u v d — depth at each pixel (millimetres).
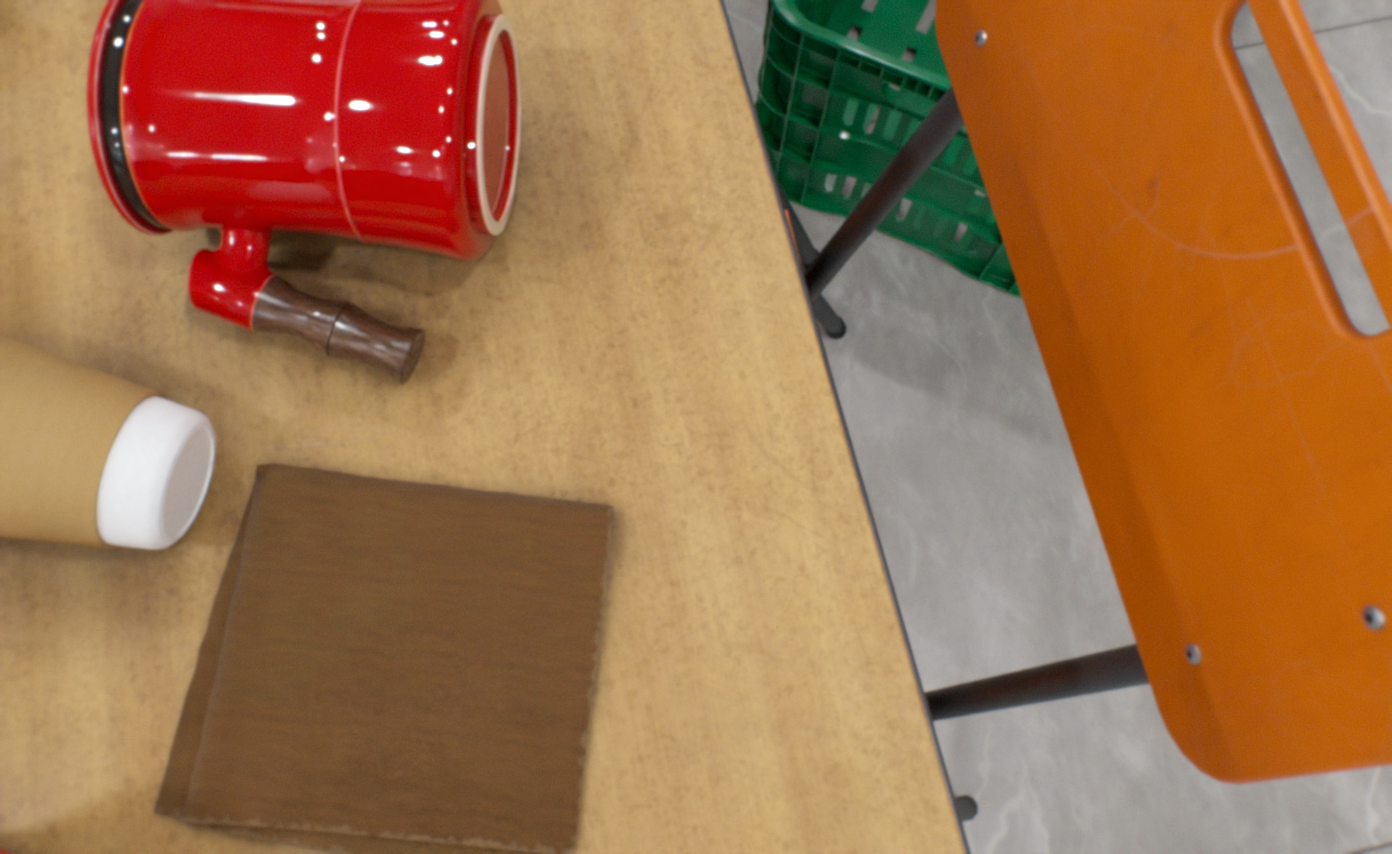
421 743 360
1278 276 391
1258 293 400
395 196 355
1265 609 413
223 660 367
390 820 353
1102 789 1060
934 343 1202
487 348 408
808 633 375
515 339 409
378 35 350
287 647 370
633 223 423
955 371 1192
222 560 384
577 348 408
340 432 398
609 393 402
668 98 441
